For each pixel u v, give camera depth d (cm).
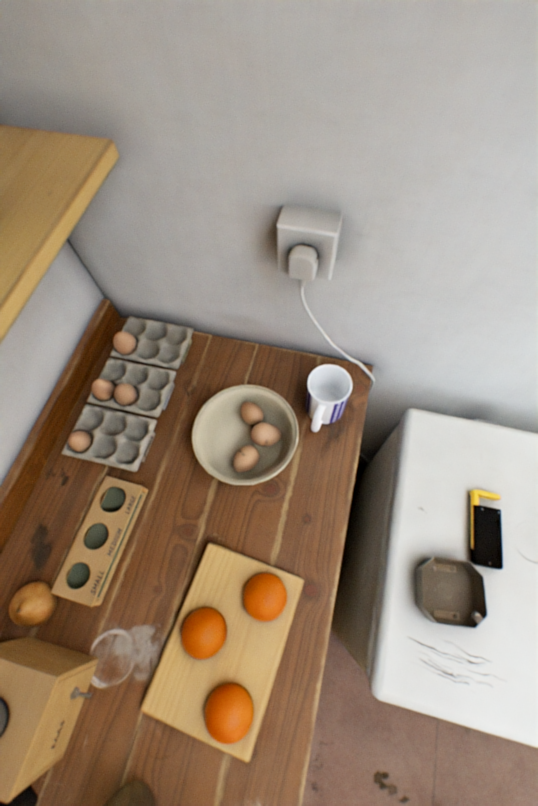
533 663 59.3
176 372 80.5
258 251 59.8
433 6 31.1
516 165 40.1
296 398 77.2
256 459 68.5
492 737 123.2
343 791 118.7
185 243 62.0
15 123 49.8
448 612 62.0
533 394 76.6
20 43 41.0
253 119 42.3
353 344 76.0
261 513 68.0
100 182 44.7
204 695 55.9
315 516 67.5
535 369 69.4
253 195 51.0
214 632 56.6
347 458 71.7
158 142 47.4
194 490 70.0
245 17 34.6
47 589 60.5
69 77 43.0
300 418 75.4
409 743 123.1
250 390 72.9
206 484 70.4
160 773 53.6
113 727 55.9
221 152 46.6
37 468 70.6
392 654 60.3
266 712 56.2
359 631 76.7
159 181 52.5
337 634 102.4
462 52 33.2
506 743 122.4
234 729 51.5
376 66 35.5
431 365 76.1
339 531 66.4
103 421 73.6
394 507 70.6
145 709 55.4
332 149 43.2
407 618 62.2
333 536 66.1
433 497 70.1
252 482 64.8
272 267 62.2
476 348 68.1
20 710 47.2
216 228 57.6
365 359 79.8
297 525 67.0
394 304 63.1
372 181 45.4
